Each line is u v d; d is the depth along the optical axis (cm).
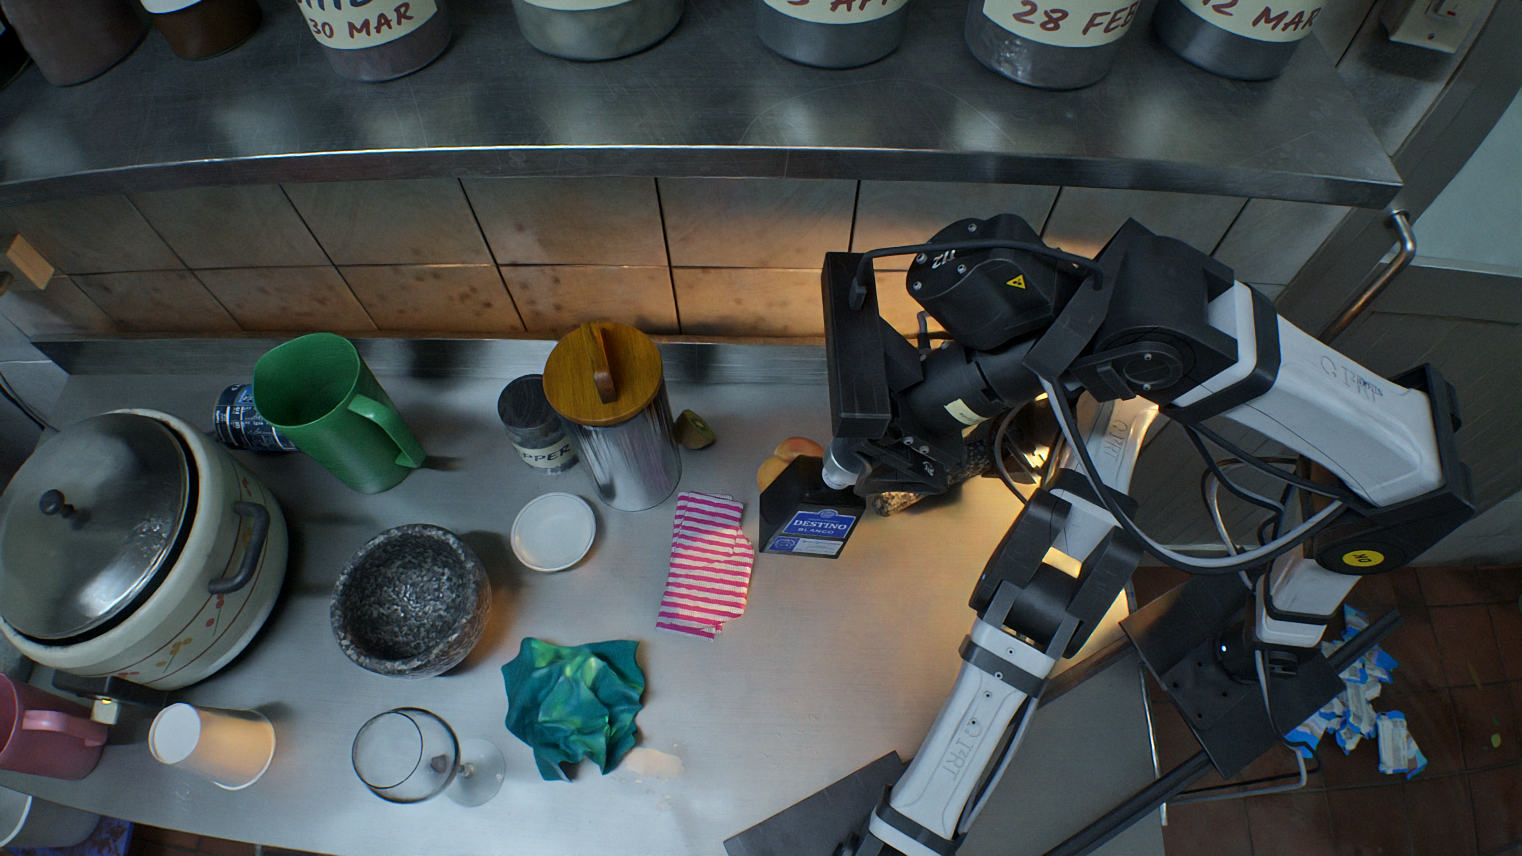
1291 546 44.0
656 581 87.8
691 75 42.1
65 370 102.1
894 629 84.8
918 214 76.4
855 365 43.3
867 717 80.3
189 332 95.2
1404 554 45.7
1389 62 56.4
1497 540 152.9
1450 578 166.7
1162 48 43.6
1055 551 89.0
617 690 78.0
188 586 70.3
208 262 84.9
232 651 79.6
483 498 93.1
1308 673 78.6
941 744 59.0
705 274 85.5
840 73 42.0
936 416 48.9
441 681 82.4
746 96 41.1
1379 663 151.2
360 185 74.5
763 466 88.2
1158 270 39.2
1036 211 75.3
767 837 72.4
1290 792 146.0
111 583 66.3
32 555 66.8
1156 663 79.8
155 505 70.1
